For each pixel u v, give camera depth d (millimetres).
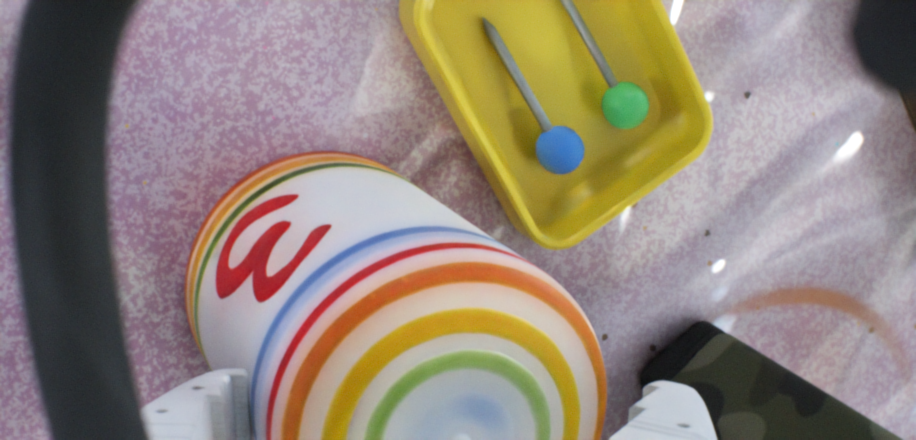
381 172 223
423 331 170
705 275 276
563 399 181
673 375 266
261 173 227
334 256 182
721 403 250
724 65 264
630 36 251
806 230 283
